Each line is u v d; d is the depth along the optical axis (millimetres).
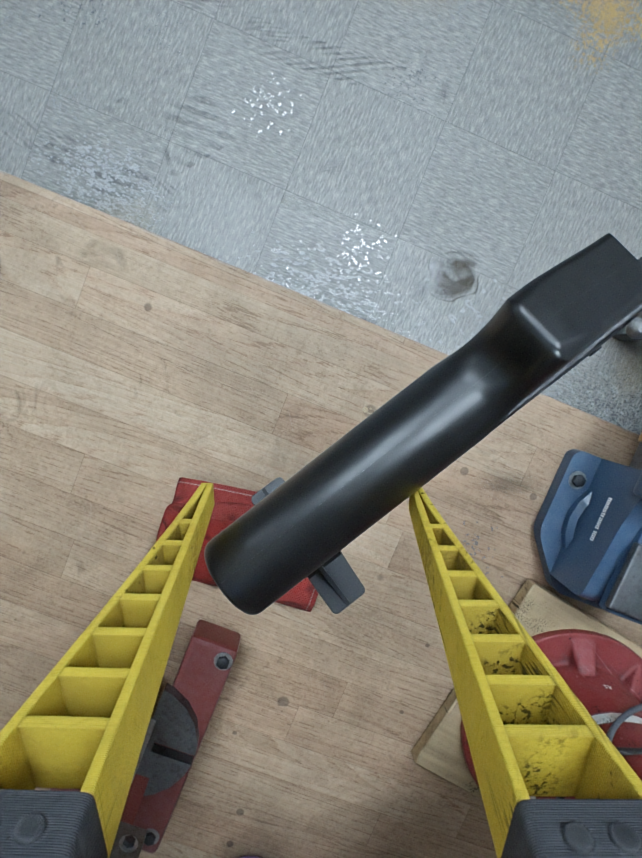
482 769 106
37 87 1322
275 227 1379
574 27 1347
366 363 529
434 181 1378
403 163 1371
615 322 158
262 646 559
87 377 522
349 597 293
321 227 1382
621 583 460
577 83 1362
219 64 1330
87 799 87
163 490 537
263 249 1384
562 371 179
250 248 1383
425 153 1370
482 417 170
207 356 524
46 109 1329
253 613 176
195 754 529
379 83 1347
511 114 1366
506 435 542
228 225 1374
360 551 551
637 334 476
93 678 111
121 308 516
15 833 81
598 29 1348
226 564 172
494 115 1365
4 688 555
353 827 586
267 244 1383
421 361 531
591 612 566
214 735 568
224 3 1315
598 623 549
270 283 518
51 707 109
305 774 577
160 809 533
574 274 159
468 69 1350
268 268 1390
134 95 1332
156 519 540
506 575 558
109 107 1333
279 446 536
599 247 166
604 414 1461
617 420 1464
